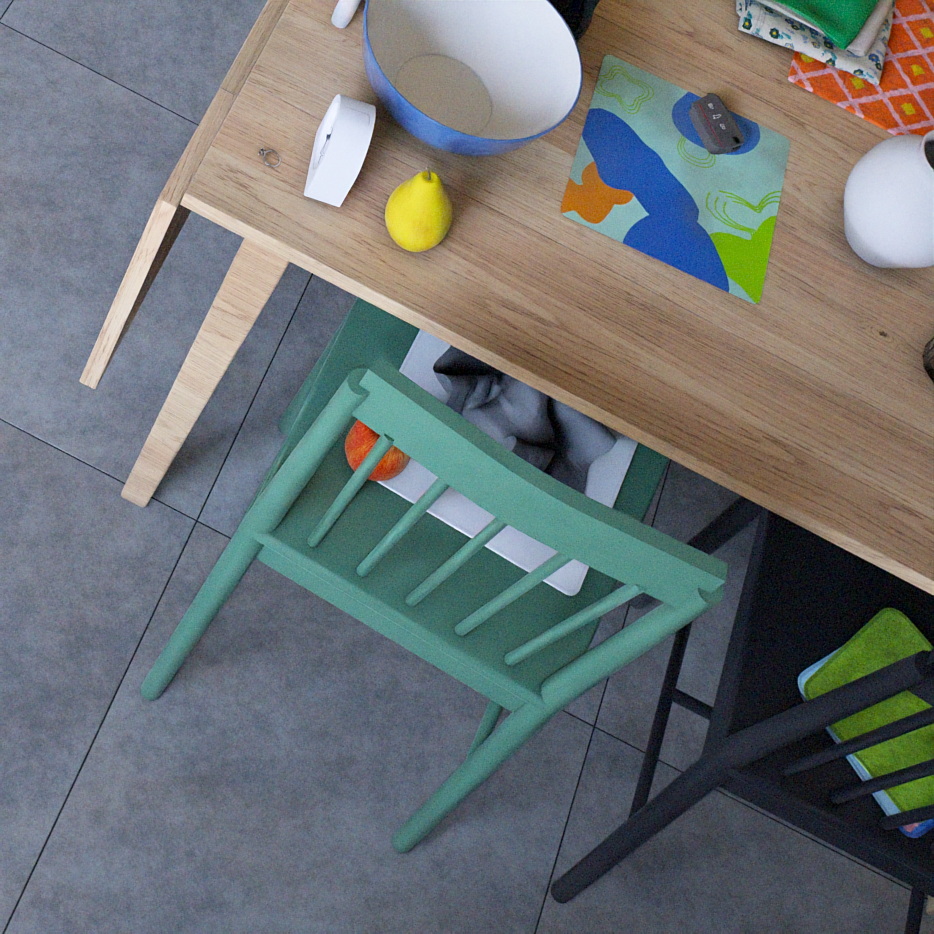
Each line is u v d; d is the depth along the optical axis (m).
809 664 2.195
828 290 2.120
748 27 2.302
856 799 2.116
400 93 2.088
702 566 1.717
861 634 2.233
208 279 2.800
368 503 2.143
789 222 2.160
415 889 2.385
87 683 2.409
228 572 2.160
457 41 2.138
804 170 2.213
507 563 2.152
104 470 2.580
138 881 2.292
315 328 2.807
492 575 2.138
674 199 2.127
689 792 2.161
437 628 2.082
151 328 2.725
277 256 2.041
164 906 2.285
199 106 2.974
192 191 1.942
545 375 1.943
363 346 2.258
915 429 2.046
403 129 2.070
